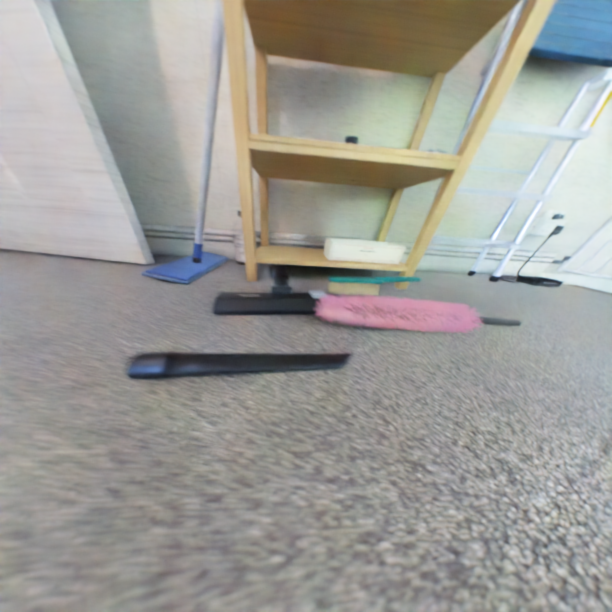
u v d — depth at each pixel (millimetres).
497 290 732
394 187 711
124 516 131
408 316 357
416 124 625
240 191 467
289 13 422
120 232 621
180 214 798
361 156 434
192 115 619
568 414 233
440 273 951
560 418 227
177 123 629
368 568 118
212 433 184
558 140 632
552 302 641
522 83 599
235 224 829
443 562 122
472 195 789
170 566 114
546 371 305
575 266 1014
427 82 591
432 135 668
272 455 171
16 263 628
